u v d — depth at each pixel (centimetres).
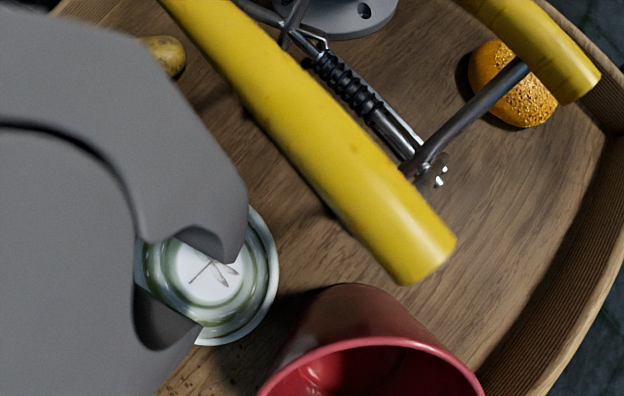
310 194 17.7
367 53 19.2
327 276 17.0
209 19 5.7
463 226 17.2
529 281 16.5
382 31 19.5
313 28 14.3
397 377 15.2
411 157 11.0
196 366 16.2
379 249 5.2
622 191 14.2
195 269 16.3
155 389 6.5
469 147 18.0
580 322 11.9
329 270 17.0
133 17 20.7
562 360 11.4
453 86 18.7
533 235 17.0
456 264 16.9
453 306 16.5
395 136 11.1
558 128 18.1
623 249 12.1
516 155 17.8
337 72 11.5
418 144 15.9
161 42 16.6
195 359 16.3
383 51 19.2
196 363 16.2
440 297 16.6
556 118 18.2
